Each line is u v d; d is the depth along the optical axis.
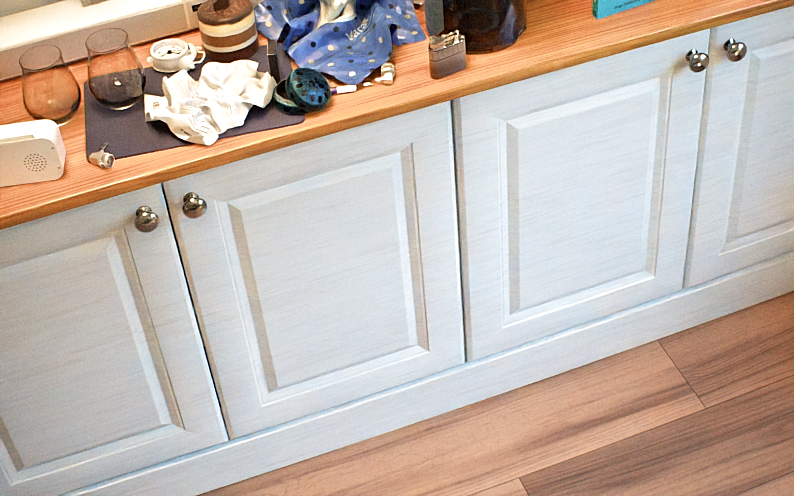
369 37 1.917
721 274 2.390
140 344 1.968
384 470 2.256
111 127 1.824
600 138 2.044
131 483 2.155
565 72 1.927
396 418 2.301
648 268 2.307
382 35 1.889
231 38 1.892
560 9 1.979
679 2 1.975
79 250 1.812
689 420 2.290
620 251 2.240
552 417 2.319
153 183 1.757
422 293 2.125
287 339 2.075
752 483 2.176
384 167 1.918
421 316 2.162
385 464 2.265
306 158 1.850
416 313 2.158
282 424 2.215
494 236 2.097
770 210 2.325
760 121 2.160
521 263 2.164
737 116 2.133
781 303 2.489
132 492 2.171
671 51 1.979
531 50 1.901
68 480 2.099
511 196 2.061
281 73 1.881
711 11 1.951
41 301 1.838
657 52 1.969
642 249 2.262
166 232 1.842
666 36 1.931
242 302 1.991
